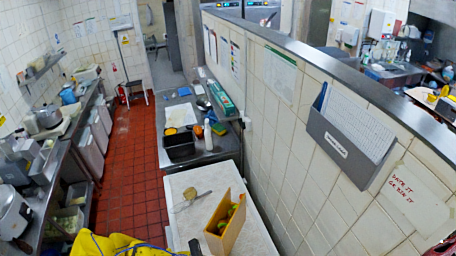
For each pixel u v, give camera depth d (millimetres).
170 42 4865
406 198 416
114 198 2274
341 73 614
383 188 486
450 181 300
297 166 962
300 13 4347
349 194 638
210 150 1707
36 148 1291
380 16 2639
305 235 1002
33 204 1158
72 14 2855
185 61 4345
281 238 1361
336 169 688
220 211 994
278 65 921
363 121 524
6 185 963
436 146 331
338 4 3233
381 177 496
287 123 971
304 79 763
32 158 1236
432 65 3349
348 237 664
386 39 2847
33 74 1772
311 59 713
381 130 469
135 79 4025
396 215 452
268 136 1226
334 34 3577
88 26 3096
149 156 2865
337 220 721
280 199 1246
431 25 3346
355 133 560
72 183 2171
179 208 1291
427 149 352
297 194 1014
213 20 1818
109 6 3054
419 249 373
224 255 961
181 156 1643
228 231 897
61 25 2799
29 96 1876
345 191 656
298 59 766
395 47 3460
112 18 3120
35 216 1081
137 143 3093
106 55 3530
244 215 1145
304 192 941
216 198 1356
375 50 3317
